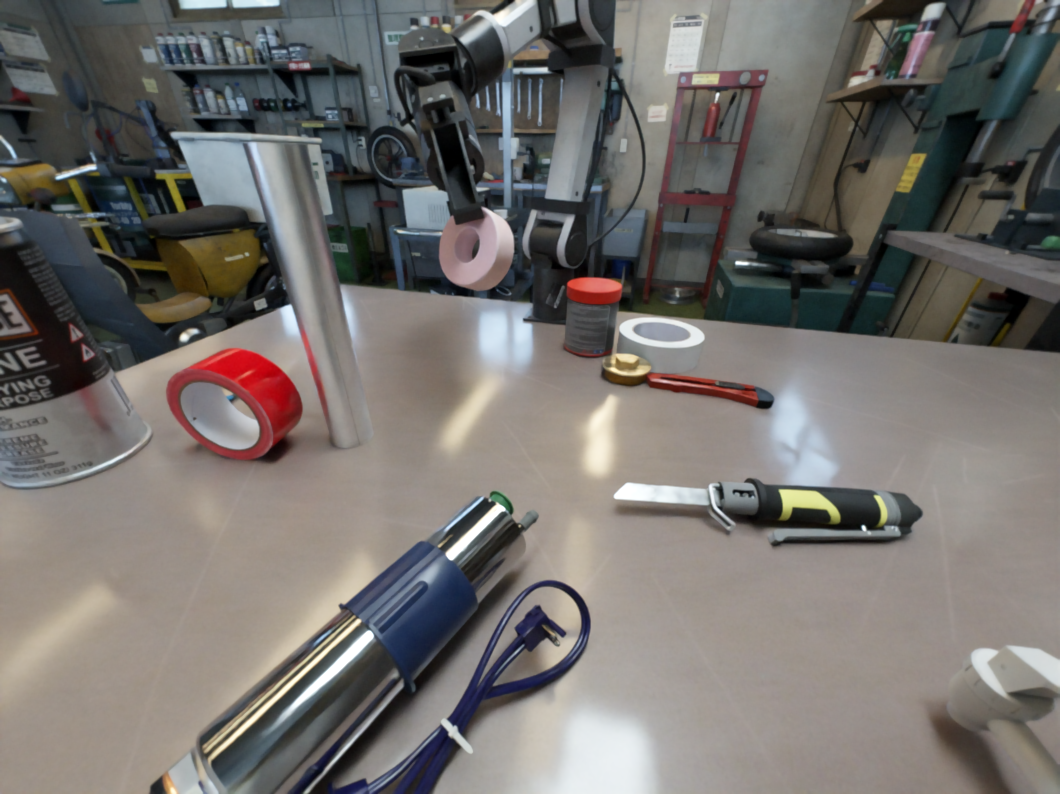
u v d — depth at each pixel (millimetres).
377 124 3611
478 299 825
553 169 634
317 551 299
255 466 378
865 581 285
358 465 381
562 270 672
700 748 203
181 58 3512
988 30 1406
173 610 259
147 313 1639
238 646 241
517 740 205
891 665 239
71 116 3973
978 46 1430
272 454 393
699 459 397
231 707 174
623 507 341
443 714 213
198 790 152
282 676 180
